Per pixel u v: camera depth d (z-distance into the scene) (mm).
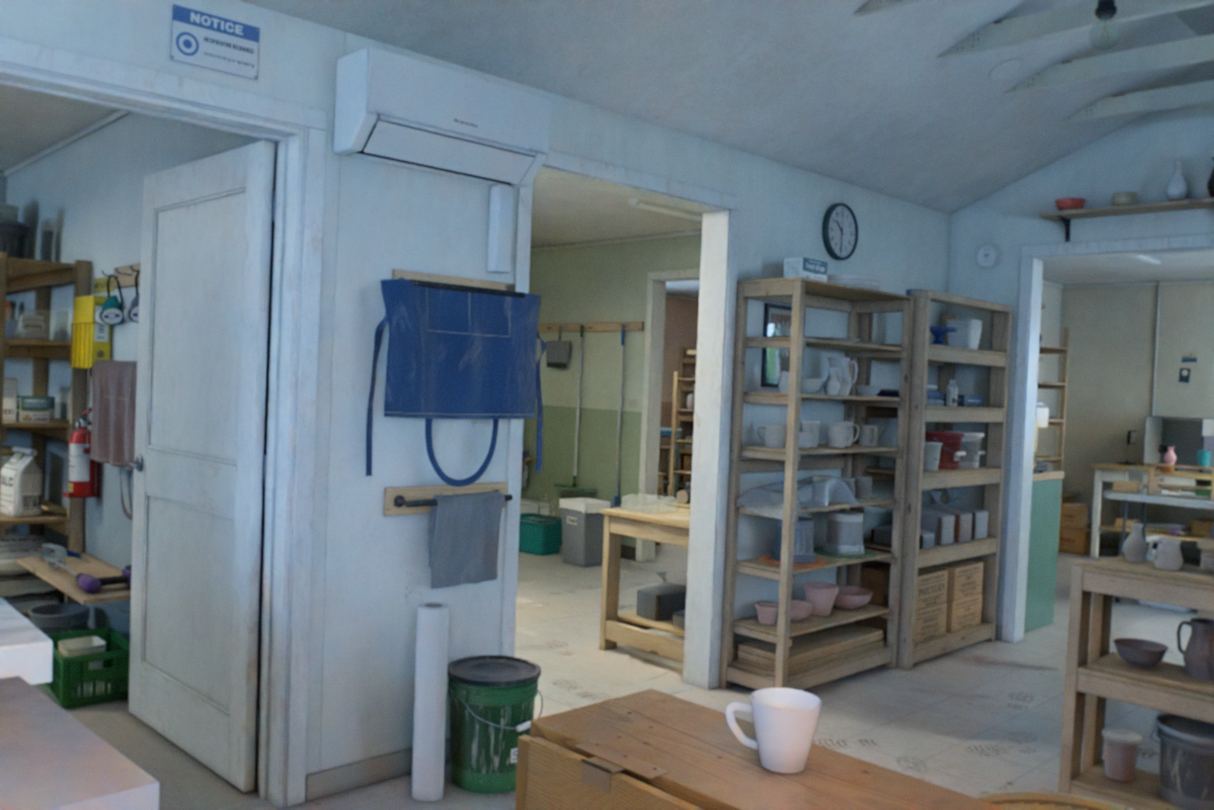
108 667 3855
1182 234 4821
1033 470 5654
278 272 3006
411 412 3134
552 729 1574
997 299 5499
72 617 4268
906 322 4769
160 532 3567
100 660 3834
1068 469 9375
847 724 3980
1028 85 4301
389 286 3094
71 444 4397
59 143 4983
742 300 4356
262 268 3044
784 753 1418
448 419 3365
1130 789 3139
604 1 3174
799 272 4345
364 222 3112
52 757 594
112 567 4292
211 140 3618
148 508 3646
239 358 3128
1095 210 4959
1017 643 5400
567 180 3823
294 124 2932
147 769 3234
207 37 2742
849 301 4971
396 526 3242
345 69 2972
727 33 3494
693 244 7123
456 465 3396
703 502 4405
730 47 3582
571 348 8051
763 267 4515
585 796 1441
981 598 5387
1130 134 5000
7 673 896
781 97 4004
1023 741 3847
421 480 3301
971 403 5348
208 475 3268
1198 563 8364
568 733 1557
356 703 3167
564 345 7944
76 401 4591
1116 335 9077
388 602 3233
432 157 3129
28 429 5058
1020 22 3714
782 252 4609
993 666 4918
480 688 3156
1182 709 2969
